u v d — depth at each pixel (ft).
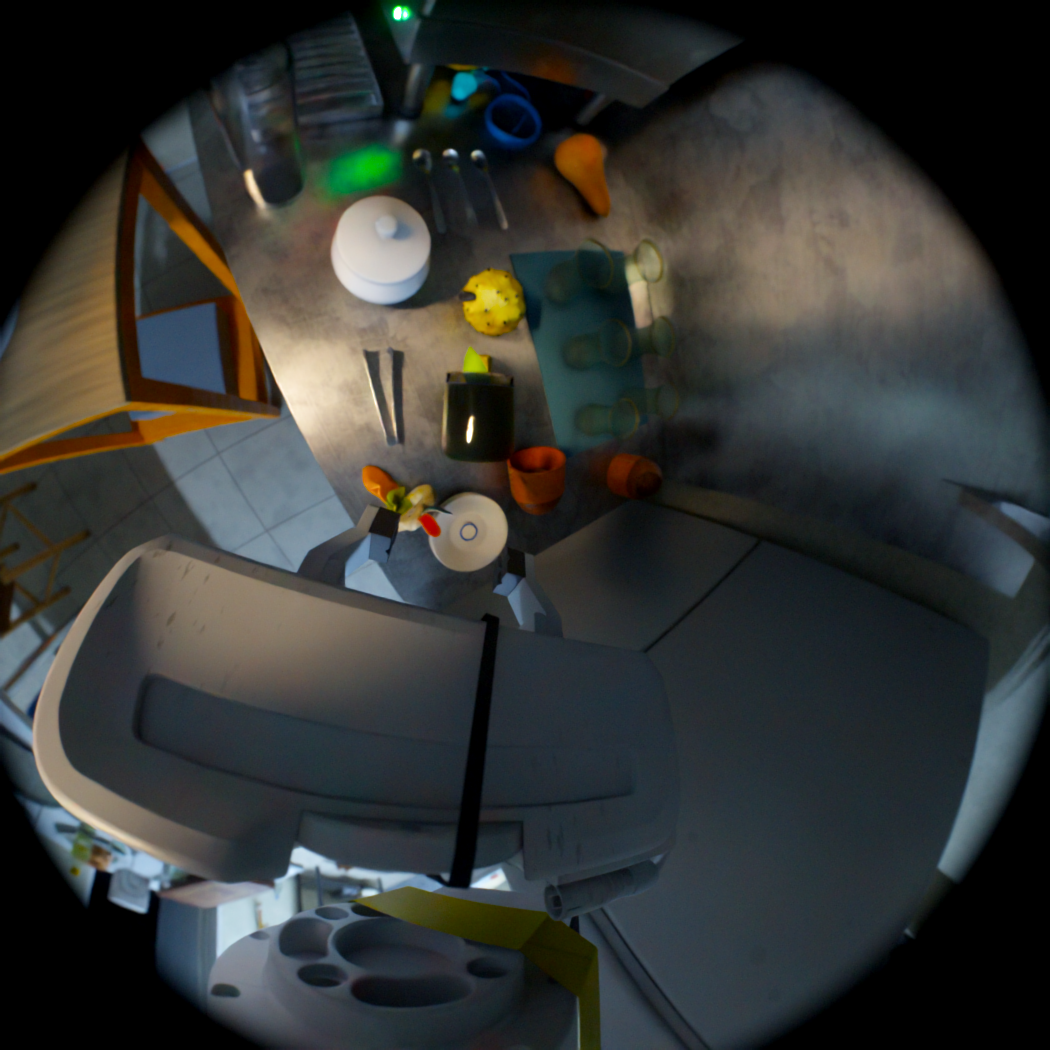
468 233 0.887
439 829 0.166
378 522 0.361
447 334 1.024
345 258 0.620
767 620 1.037
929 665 0.562
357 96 0.445
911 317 0.457
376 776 0.185
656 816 0.239
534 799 0.221
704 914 0.415
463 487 1.301
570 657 0.327
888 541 0.853
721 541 1.521
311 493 3.233
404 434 1.100
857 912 0.235
